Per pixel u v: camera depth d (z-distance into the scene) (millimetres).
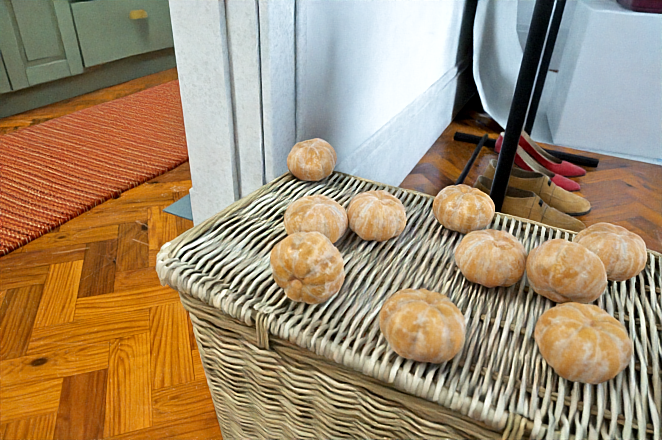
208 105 632
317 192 544
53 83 1755
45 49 1647
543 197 1177
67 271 911
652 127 1463
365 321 365
